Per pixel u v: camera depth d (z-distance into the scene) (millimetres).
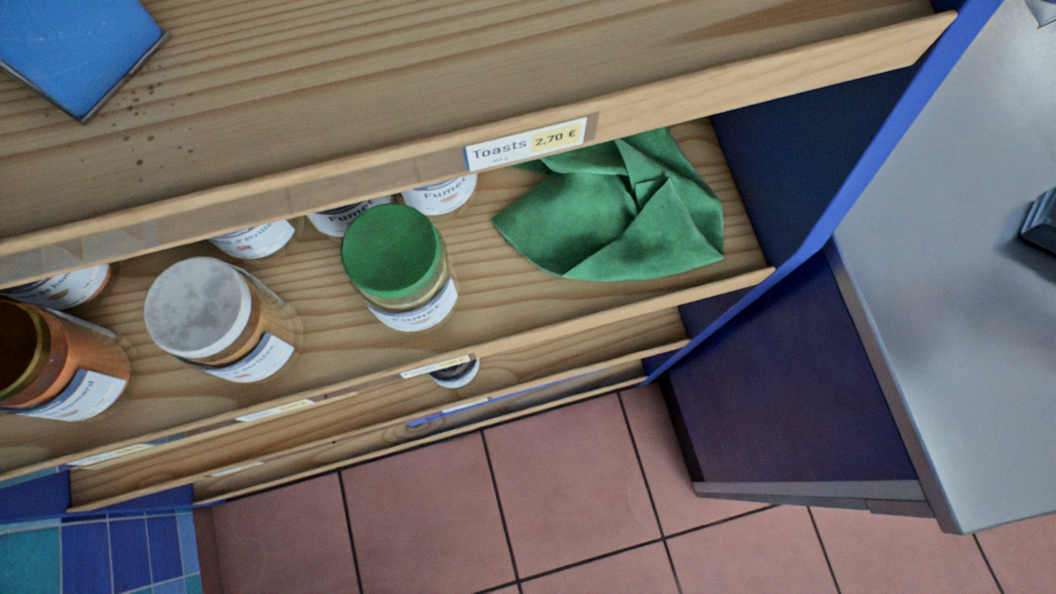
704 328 912
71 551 947
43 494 878
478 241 676
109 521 1044
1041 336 609
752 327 881
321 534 1381
